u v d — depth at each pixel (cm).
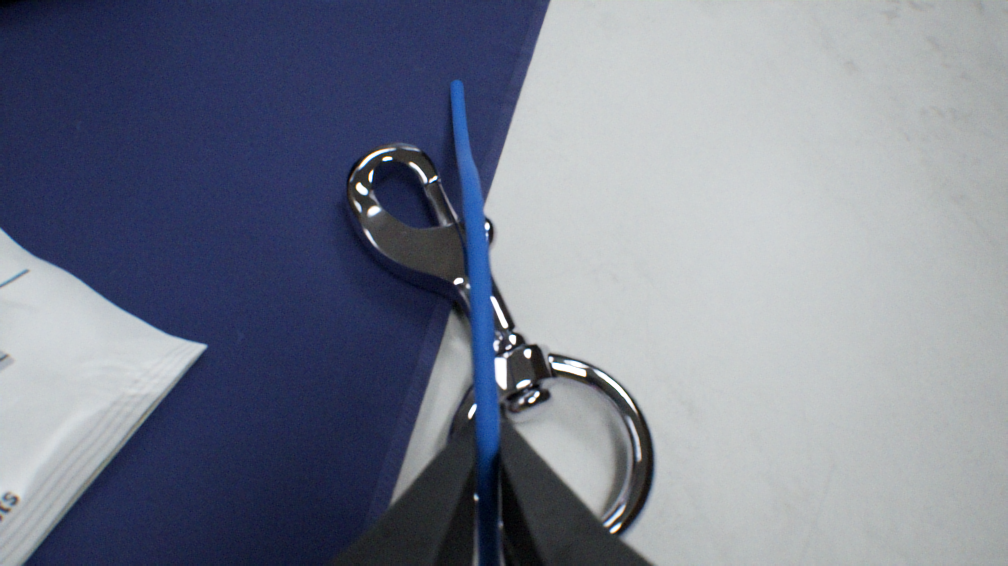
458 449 11.0
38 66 21.3
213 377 16.5
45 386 15.0
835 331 18.3
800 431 16.9
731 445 16.6
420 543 8.4
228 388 16.4
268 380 16.5
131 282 17.7
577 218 19.8
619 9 24.4
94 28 22.2
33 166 19.3
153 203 18.9
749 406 17.2
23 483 14.2
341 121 20.7
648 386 17.3
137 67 21.4
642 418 15.7
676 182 20.6
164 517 14.8
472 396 15.8
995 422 17.3
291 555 14.6
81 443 14.9
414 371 16.8
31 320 16.0
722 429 16.8
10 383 14.8
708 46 23.7
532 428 16.6
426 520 8.9
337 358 16.9
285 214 18.9
